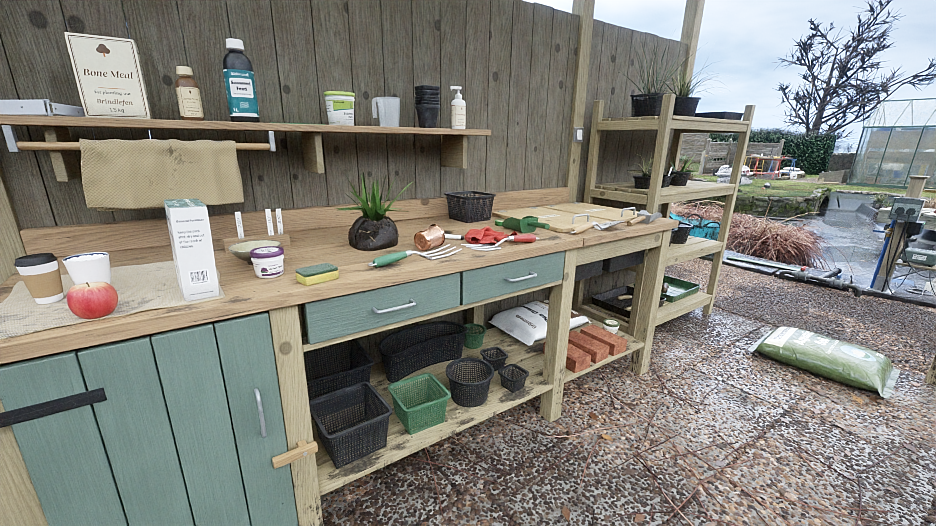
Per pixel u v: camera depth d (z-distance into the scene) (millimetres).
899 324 2862
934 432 1792
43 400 778
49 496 822
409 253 1238
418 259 1275
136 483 906
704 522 1351
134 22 1249
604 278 3023
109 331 808
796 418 1873
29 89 1162
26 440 779
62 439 811
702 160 15947
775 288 3549
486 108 2054
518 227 1651
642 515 1368
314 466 1183
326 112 1628
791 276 3756
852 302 3251
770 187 11417
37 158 1207
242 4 1388
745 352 2455
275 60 1484
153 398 883
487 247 1407
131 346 836
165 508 955
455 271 1265
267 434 1052
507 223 1713
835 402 1989
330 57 1585
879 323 2874
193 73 1360
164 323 858
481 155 2109
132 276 1086
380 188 1839
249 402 1004
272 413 1045
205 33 1352
